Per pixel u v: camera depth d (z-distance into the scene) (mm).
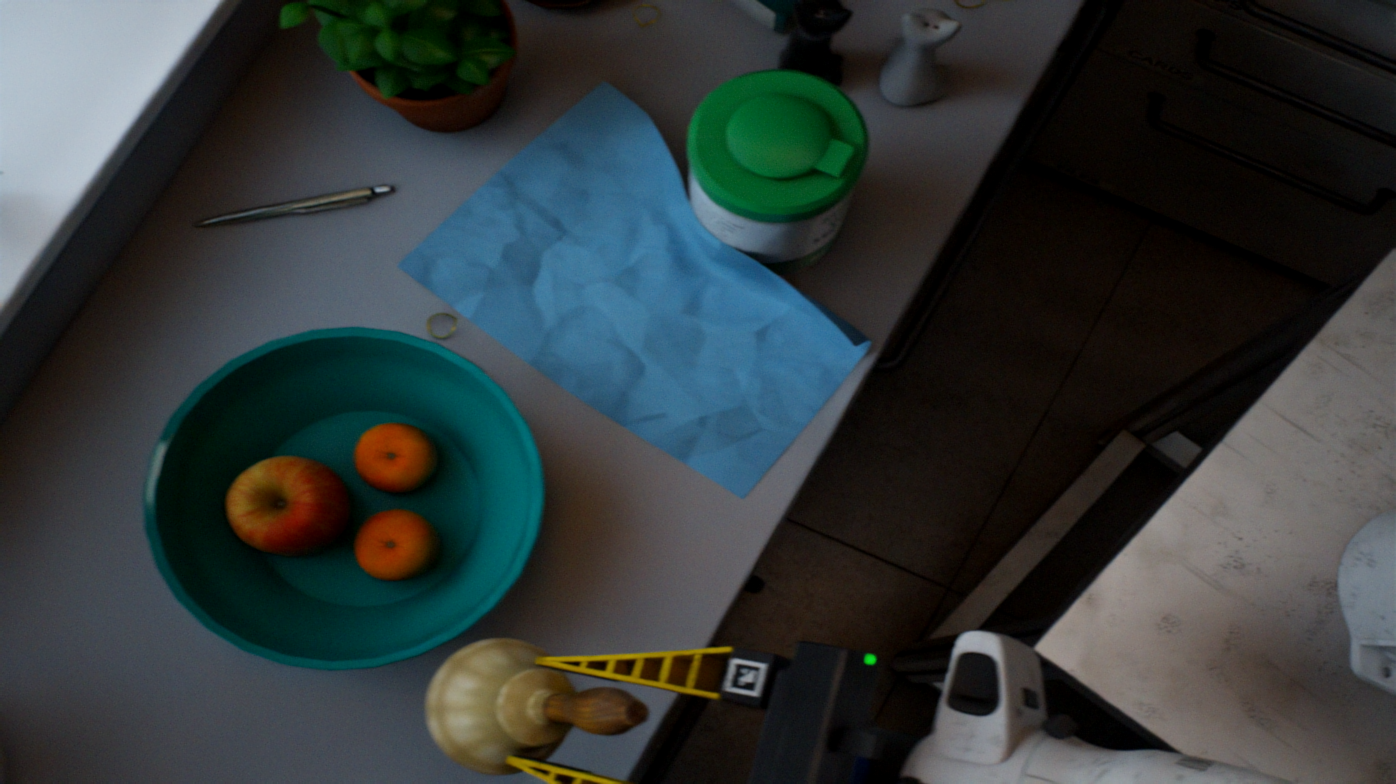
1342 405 1156
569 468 1069
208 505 1034
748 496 1065
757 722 1909
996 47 1139
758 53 1138
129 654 1040
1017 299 2029
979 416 1994
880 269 1101
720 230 1014
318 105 1129
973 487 1974
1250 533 1135
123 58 1006
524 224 1108
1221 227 1946
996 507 1968
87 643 1042
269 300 1096
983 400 1999
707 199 975
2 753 1020
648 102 1129
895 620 1936
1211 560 1130
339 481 1023
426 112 1040
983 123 1125
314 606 1036
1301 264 1946
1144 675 1112
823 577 1948
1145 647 1116
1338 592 1123
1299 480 1143
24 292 981
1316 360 1164
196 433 1021
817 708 660
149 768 1024
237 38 1090
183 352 1087
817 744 654
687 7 1146
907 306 1098
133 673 1038
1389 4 1329
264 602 1023
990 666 688
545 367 1084
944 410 1996
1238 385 1514
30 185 987
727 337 1089
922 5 1146
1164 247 2045
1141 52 1620
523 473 1022
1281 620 1120
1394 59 1427
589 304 1094
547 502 1064
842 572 1950
